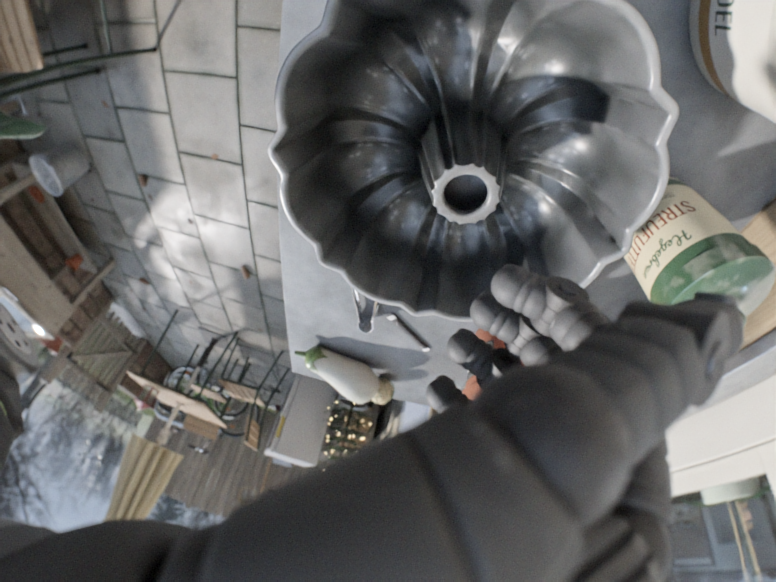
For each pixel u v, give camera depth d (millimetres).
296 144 184
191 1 697
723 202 205
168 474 1762
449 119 185
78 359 2157
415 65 190
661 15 125
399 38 171
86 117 1041
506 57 169
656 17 127
